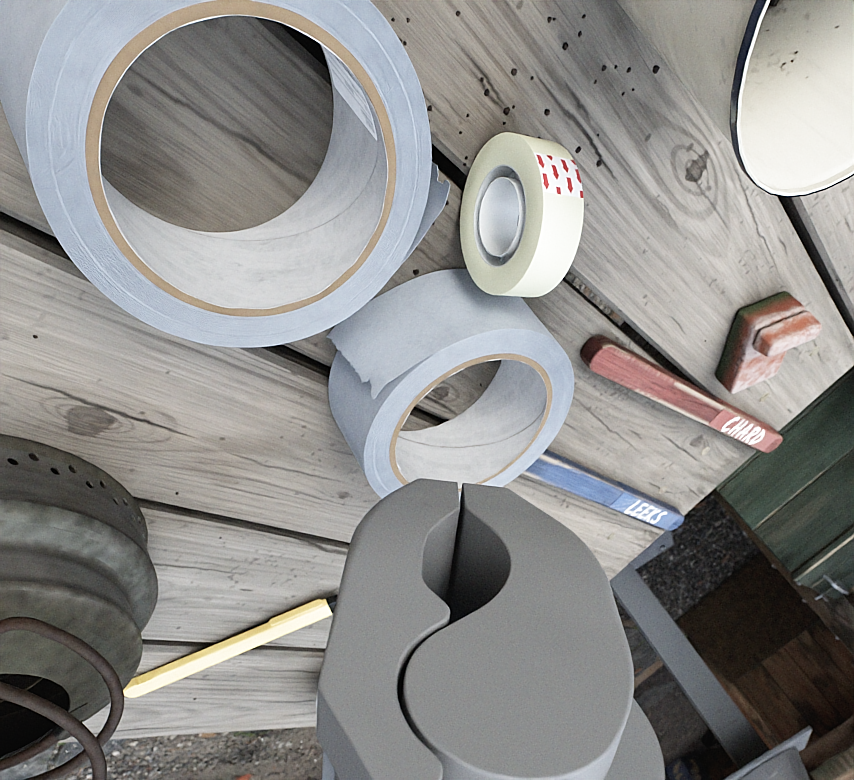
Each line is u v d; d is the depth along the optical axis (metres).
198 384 0.312
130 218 0.237
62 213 0.201
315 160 0.267
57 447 0.304
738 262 0.423
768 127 0.253
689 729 5.878
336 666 0.138
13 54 0.187
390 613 0.153
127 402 0.303
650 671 4.058
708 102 0.223
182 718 0.506
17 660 0.274
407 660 0.147
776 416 0.591
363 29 0.202
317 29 0.197
